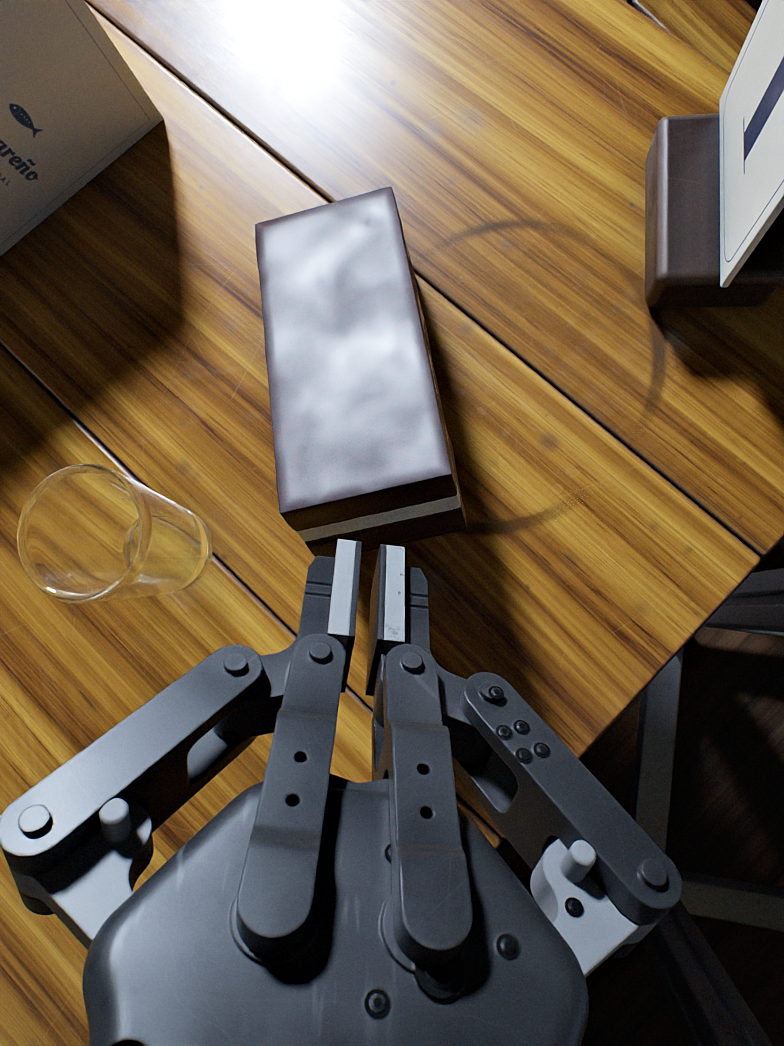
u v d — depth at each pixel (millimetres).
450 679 171
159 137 316
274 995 113
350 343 231
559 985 120
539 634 269
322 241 252
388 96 303
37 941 282
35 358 312
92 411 305
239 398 297
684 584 264
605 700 263
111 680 290
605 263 282
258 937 112
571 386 278
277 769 136
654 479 270
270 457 292
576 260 284
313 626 177
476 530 276
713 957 617
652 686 838
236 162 310
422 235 294
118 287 311
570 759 153
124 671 290
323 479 213
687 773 951
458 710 165
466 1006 116
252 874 118
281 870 119
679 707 962
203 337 302
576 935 133
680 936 668
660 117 286
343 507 213
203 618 288
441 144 297
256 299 301
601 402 276
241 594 287
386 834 135
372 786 144
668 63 288
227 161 310
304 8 314
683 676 966
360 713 275
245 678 156
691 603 263
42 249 318
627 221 283
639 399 274
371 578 280
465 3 303
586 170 287
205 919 119
